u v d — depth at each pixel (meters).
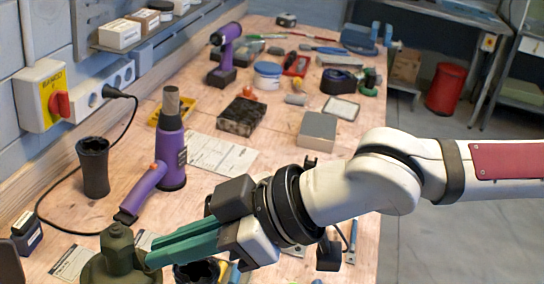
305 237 0.346
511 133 3.596
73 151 0.998
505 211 2.614
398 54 3.859
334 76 1.486
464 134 3.435
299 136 1.187
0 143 0.769
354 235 0.918
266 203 0.353
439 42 3.871
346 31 1.919
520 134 3.609
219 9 1.846
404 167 0.310
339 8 6.298
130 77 1.143
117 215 0.866
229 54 1.429
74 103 0.915
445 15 3.113
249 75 1.564
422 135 3.310
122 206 0.854
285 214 0.340
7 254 0.639
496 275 2.124
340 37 1.941
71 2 0.867
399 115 3.546
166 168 0.935
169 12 1.144
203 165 1.072
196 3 1.324
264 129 1.259
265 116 1.325
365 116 1.420
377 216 0.999
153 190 0.967
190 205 0.944
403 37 3.936
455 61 3.917
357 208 0.334
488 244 2.327
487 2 3.582
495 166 0.323
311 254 0.871
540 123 3.892
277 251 0.362
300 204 0.349
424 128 3.416
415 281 2.036
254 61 1.682
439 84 3.566
